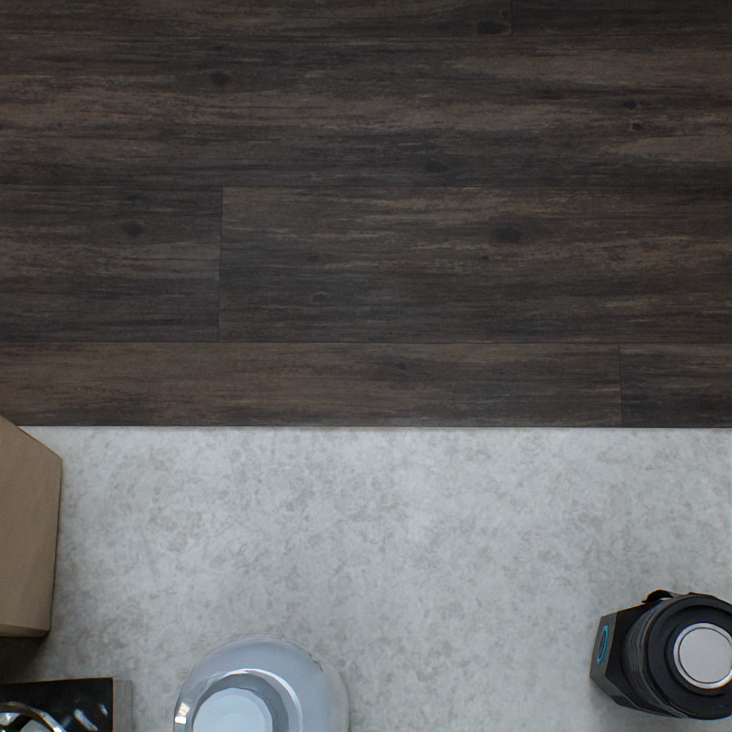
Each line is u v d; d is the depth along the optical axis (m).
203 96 1.489
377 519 0.452
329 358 1.415
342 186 1.462
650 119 1.476
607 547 0.449
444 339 1.419
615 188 1.457
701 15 1.504
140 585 0.448
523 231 1.447
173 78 1.495
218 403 1.405
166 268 1.442
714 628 0.357
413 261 1.440
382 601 0.446
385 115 1.481
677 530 0.450
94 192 1.464
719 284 1.429
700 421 1.394
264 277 1.438
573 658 0.440
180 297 1.434
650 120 1.475
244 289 1.435
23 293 1.437
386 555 0.449
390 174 1.464
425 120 1.479
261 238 1.449
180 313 1.429
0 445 0.383
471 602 0.445
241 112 1.484
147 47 1.504
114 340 1.423
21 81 1.496
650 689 0.359
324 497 0.454
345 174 1.465
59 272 1.442
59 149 1.476
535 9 1.509
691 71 1.488
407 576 0.447
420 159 1.468
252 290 1.435
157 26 1.510
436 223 1.450
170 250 1.447
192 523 0.453
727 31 1.499
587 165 1.464
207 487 0.456
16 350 1.422
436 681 0.439
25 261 1.445
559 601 0.445
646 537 0.450
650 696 0.366
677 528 0.450
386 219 1.452
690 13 1.505
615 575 0.447
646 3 1.509
